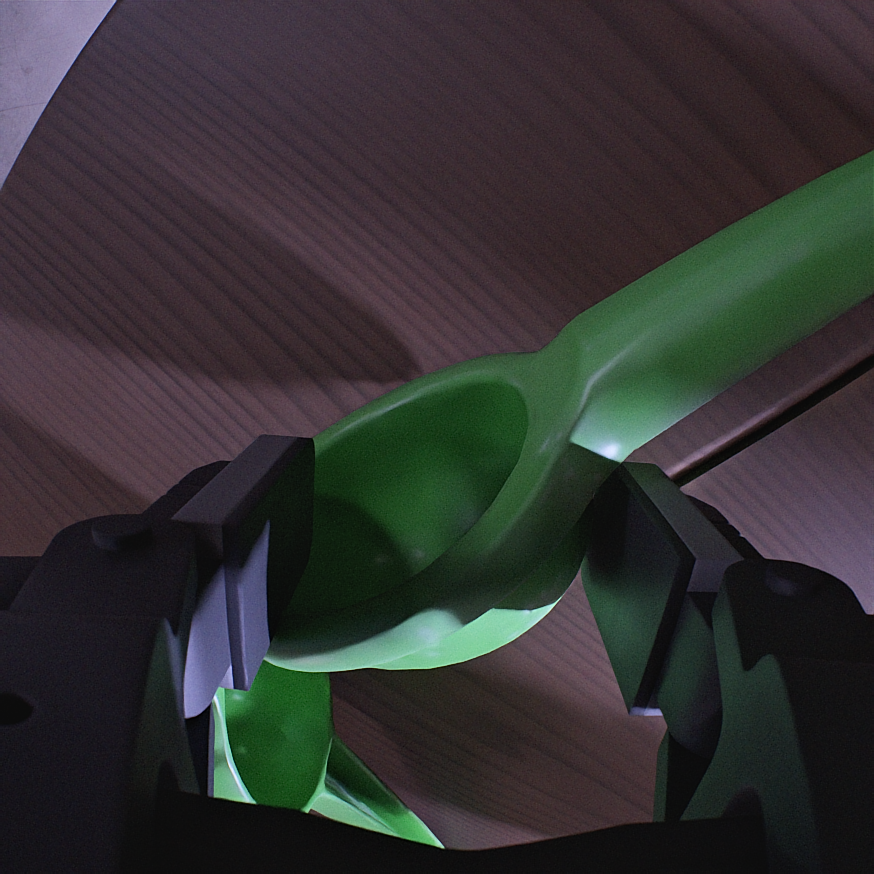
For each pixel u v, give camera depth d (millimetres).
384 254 112
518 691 157
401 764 189
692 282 71
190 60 101
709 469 115
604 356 75
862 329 94
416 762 186
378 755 190
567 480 75
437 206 105
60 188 122
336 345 123
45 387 152
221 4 94
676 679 61
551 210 100
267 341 127
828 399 102
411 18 89
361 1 89
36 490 174
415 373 122
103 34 102
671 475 118
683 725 57
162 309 130
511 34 87
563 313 108
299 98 101
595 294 105
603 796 172
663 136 89
